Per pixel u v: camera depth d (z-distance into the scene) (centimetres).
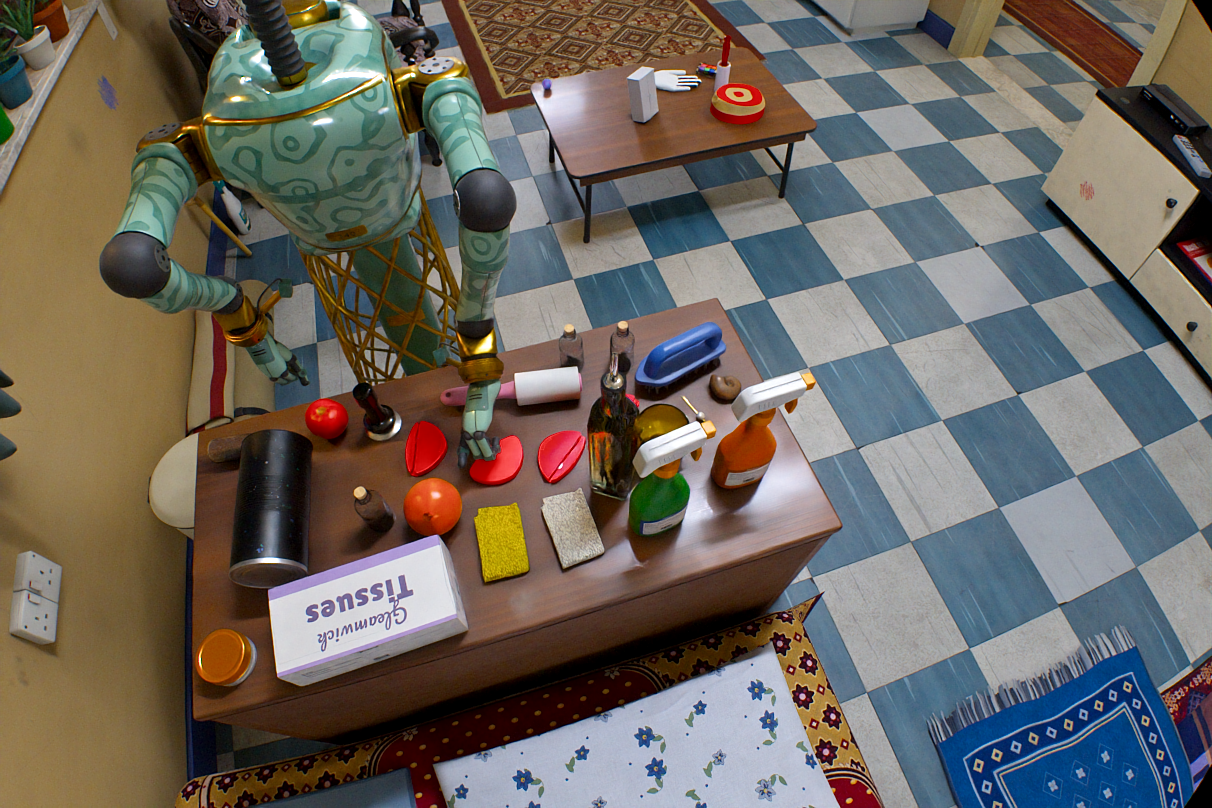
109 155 158.2
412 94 79.7
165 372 166.5
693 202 235.9
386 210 89.9
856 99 273.1
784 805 85.6
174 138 73.1
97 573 116.6
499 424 97.1
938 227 225.5
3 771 74.9
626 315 206.1
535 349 105.0
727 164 248.1
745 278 213.5
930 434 177.9
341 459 94.5
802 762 90.3
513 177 247.6
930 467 172.1
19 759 80.0
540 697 106.1
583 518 86.6
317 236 89.0
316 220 84.6
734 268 216.3
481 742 101.6
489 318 85.7
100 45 160.5
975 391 185.4
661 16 319.7
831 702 103.5
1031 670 140.7
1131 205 191.8
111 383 139.0
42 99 124.1
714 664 107.4
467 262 73.9
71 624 104.6
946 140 255.7
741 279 213.3
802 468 91.3
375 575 77.2
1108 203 200.6
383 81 75.6
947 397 184.6
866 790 95.3
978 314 202.1
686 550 85.1
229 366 181.5
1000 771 128.7
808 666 106.6
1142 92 187.0
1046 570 154.0
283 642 72.8
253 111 71.5
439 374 102.8
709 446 93.8
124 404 142.5
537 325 205.0
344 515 89.5
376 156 80.4
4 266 108.2
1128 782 122.9
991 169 244.7
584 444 93.5
